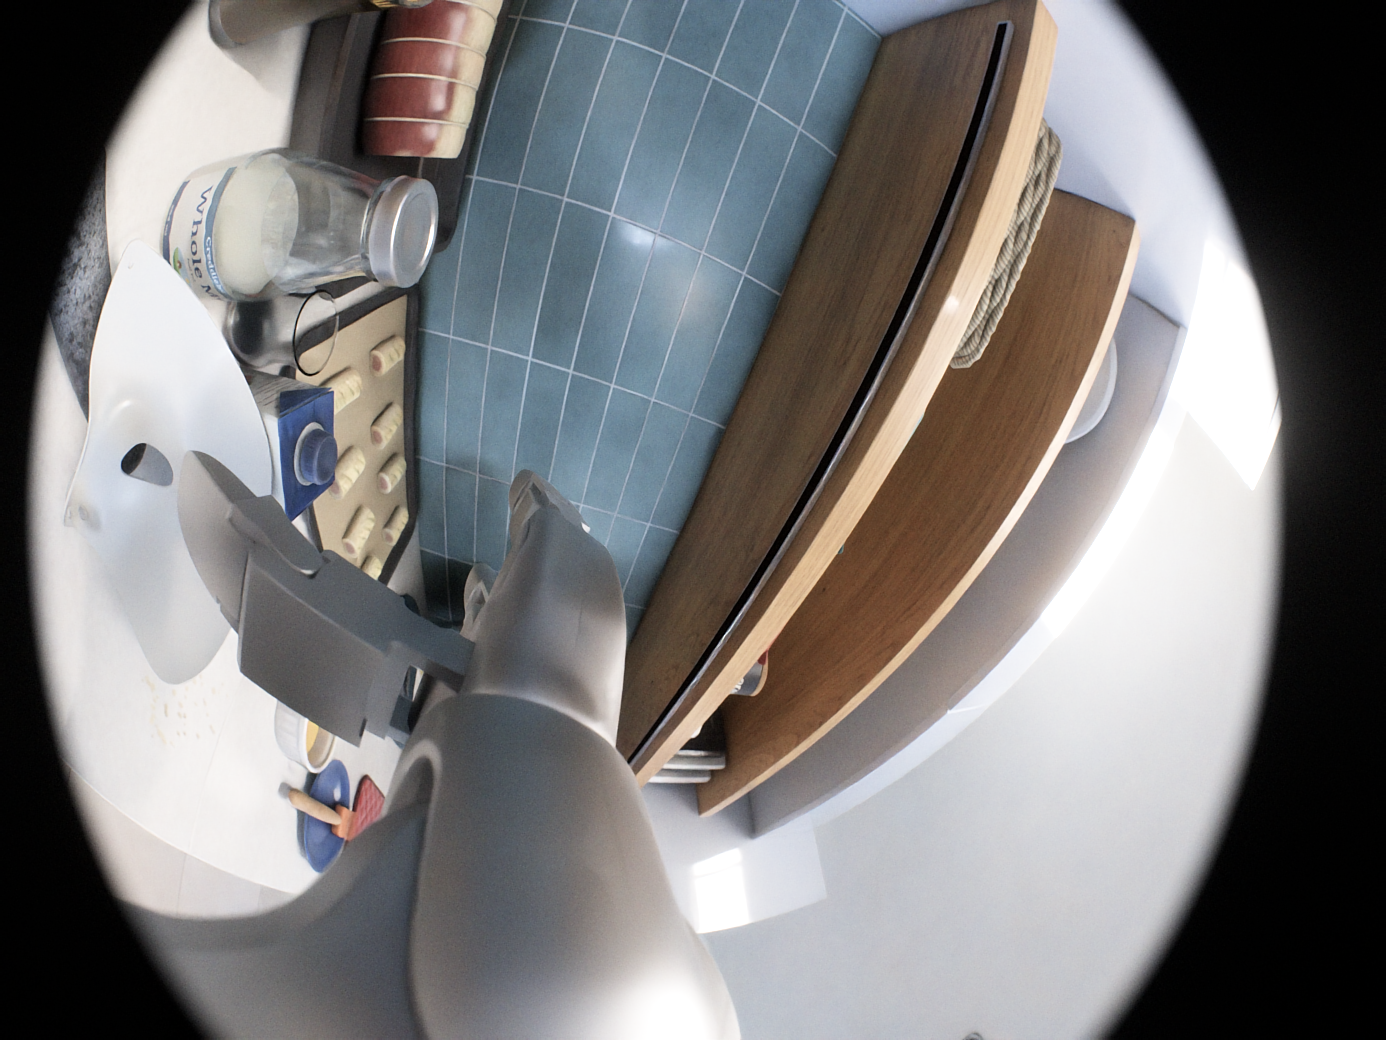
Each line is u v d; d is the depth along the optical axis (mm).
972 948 443
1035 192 163
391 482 443
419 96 169
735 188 391
